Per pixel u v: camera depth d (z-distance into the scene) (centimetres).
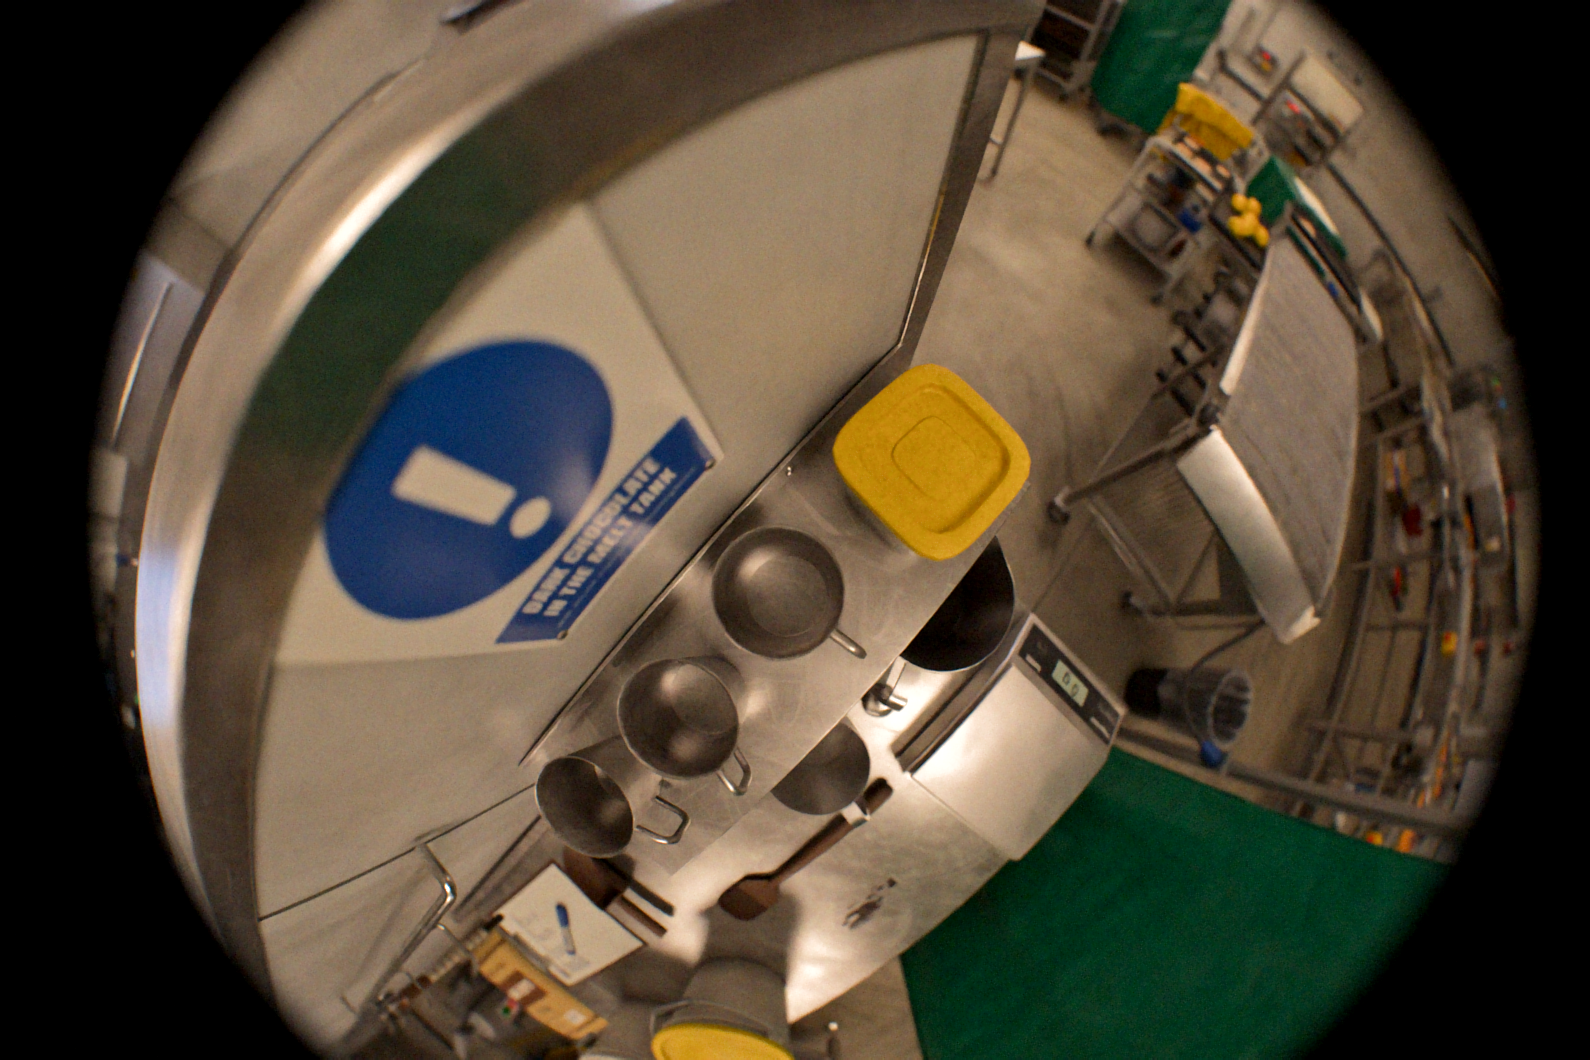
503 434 8.8
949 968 56.0
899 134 11.7
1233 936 20.4
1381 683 96.4
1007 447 24.9
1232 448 64.9
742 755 28.6
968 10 6.5
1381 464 122.0
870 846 53.9
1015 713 50.5
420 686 11.2
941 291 166.8
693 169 7.8
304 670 5.8
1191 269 176.9
